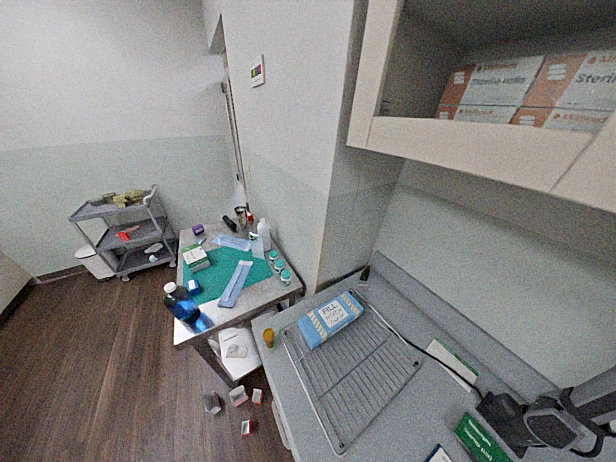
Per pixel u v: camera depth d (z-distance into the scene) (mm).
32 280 1596
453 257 506
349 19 274
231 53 892
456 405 406
